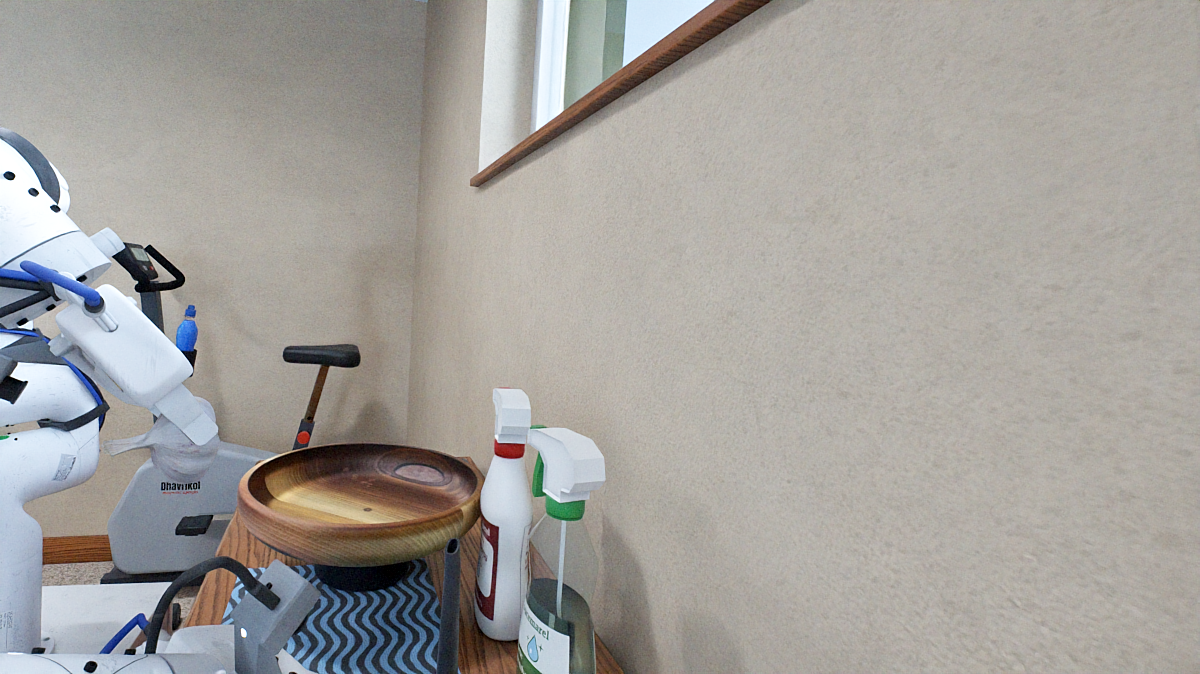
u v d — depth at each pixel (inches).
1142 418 8.58
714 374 18.33
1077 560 9.26
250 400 89.65
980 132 10.94
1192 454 8.07
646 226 22.80
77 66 81.63
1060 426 9.55
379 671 20.85
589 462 18.11
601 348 26.23
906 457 12.09
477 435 48.12
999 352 10.47
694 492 19.08
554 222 32.70
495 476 23.71
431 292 75.29
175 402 14.69
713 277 18.58
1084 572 9.17
